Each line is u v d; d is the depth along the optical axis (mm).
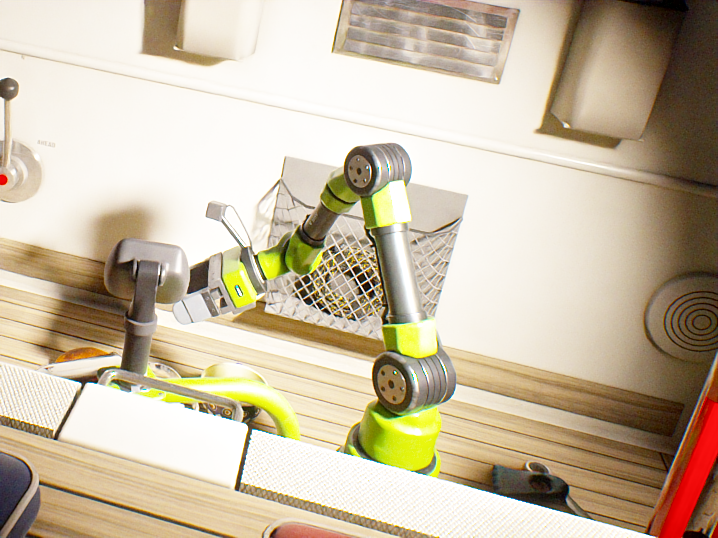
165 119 1600
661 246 1472
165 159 1623
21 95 1650
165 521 657
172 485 692
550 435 1545
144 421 758
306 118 1542
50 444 715
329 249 1600
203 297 1284
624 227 1476
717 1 1346
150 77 1575
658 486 1459
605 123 1367
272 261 1303
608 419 1577
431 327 1122
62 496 666
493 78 1446
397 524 686
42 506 654
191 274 1385
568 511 1375
